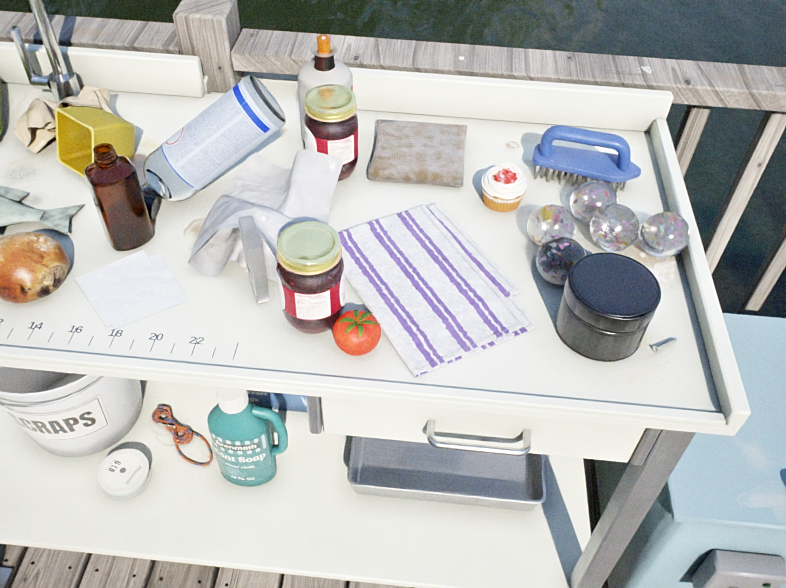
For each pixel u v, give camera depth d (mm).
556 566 1313
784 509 1202
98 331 905
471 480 1423
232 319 925
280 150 1169
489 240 1037
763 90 1202
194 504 1376
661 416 833
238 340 902
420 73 1206
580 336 877
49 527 1338
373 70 1209
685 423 839
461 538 1344
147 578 1605
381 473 1428
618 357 885
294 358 885
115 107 1239
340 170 1070
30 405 1228
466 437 941
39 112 1101
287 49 1252
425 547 1331
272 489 1401
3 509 1359
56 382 1552
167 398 1536
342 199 1090
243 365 876
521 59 1249
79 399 1283
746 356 1420
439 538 1343
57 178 1106
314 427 955
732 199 1398
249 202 1062
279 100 1267
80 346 889
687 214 1041
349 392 857
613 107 1201
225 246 1008
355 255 996
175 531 1339
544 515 1379
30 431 1357
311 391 861
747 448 1280
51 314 922
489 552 1327
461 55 1253
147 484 1398
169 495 1387
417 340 900
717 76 1228
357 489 1375
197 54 1249
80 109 1087
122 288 953
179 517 1357
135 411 1471
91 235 1023
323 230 852
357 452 1431
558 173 1147
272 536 1337
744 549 1255
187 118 1222
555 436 920
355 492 1401
